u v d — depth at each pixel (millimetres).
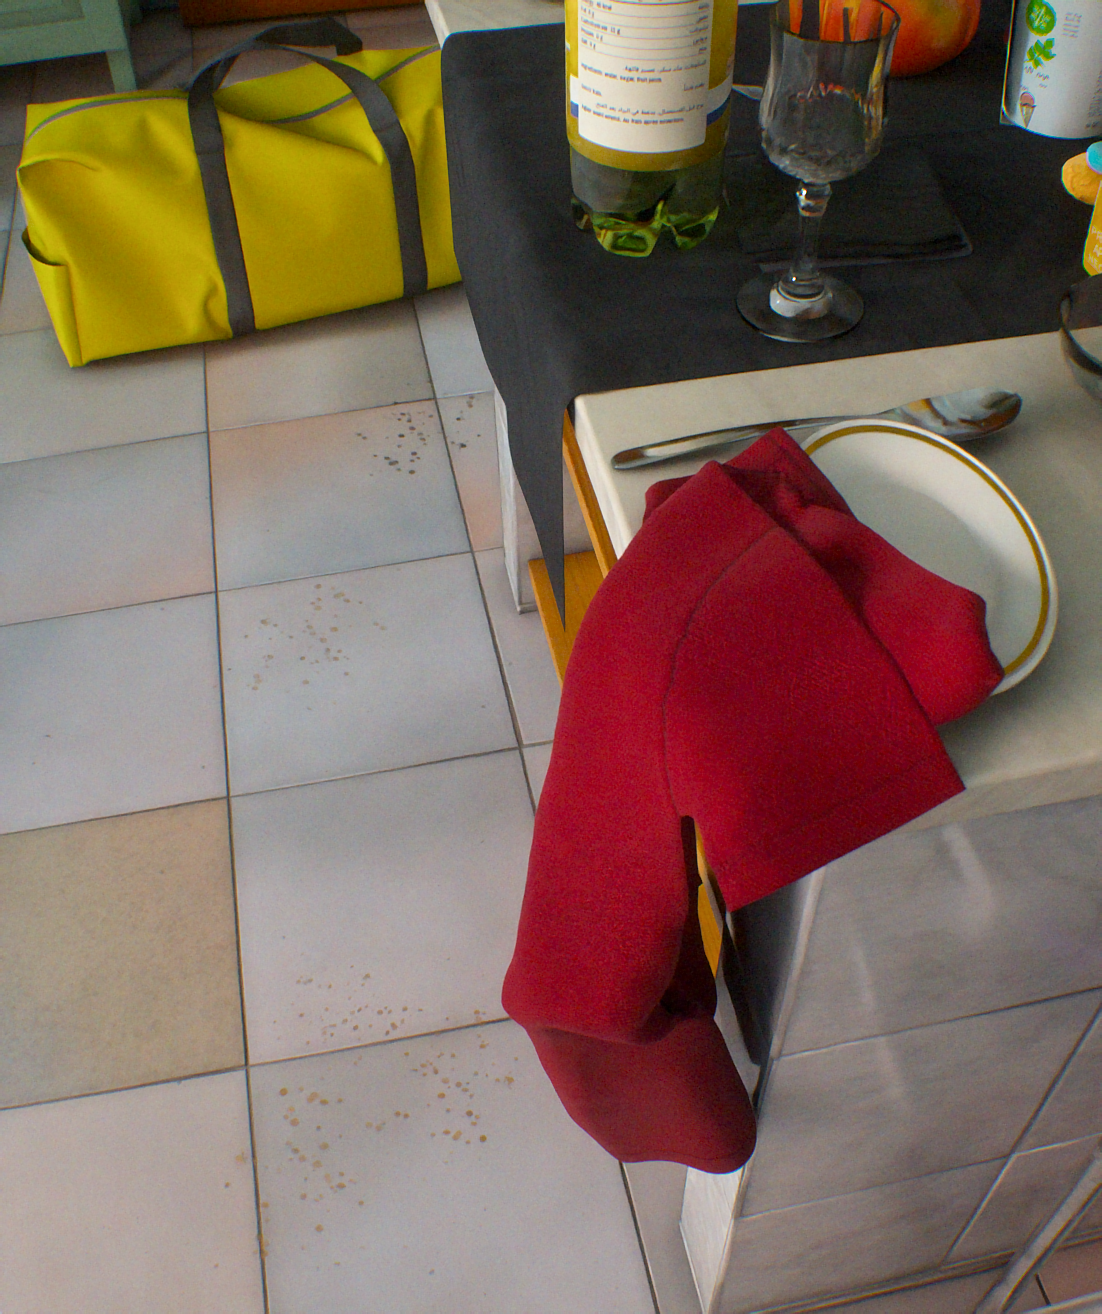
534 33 983
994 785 534
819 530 581
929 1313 1114
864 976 681
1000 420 660
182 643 1645
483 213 882
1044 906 665
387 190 1928
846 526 581
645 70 684
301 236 1931
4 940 1374
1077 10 798
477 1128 1235
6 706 1584
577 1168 1208
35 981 1343
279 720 1562
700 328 730
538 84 927
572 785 594
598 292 755
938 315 735
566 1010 623
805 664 546
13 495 1834
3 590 1713
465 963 1349
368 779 1503
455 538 1757
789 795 519
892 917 640
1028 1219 1072
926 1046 762
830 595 556
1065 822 608
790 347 717
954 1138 888
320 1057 1285
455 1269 1150
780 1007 690
